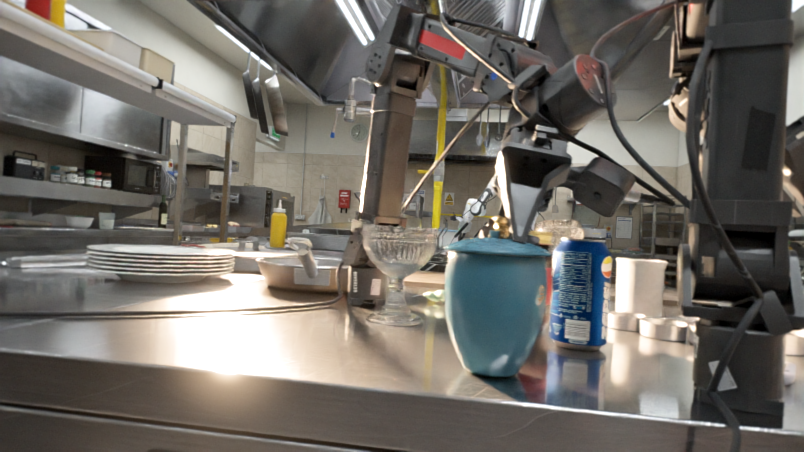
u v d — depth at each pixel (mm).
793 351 601
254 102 3927
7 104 2973
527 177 457
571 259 560
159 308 670
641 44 2863
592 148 512
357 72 4595
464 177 7747
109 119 3811
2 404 436
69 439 421
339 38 3869
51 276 938
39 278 900
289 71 3823
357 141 7970
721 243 371
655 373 478
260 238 2440
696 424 351
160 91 1693
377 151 779
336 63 4217
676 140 7320
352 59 4306
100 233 3364
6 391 430
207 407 404
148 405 411
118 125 3907
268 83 3791
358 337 561
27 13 1217
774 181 398
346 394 387
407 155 795
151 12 4822
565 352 547
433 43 680
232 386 401
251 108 3962
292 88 7303
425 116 7862
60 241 3078
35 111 3159
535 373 453
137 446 412
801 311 379
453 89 3958
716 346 393
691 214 408
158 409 410
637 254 6678
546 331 667
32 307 625
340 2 3361
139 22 4667
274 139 7706
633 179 498
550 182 443
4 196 3439
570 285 560
